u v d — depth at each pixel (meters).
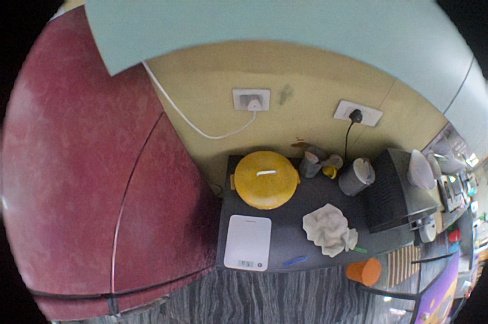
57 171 0.082
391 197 0.413
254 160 0.620
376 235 0.519
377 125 0.464
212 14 0.053
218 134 0.621
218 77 0.382
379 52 0.055
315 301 0.945
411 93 0.270
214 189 1.222
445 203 0.446
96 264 0.131
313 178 0.685
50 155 0.066
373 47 0.054
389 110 0.380
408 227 0.501
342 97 0.398
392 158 0.422
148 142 0.334
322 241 0.514
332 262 0.489
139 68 0.231
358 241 0.519
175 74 0.359
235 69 0.359
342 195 0.636
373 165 0.546
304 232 0.564
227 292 1.037
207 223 0.876
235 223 0.574
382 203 0.465
